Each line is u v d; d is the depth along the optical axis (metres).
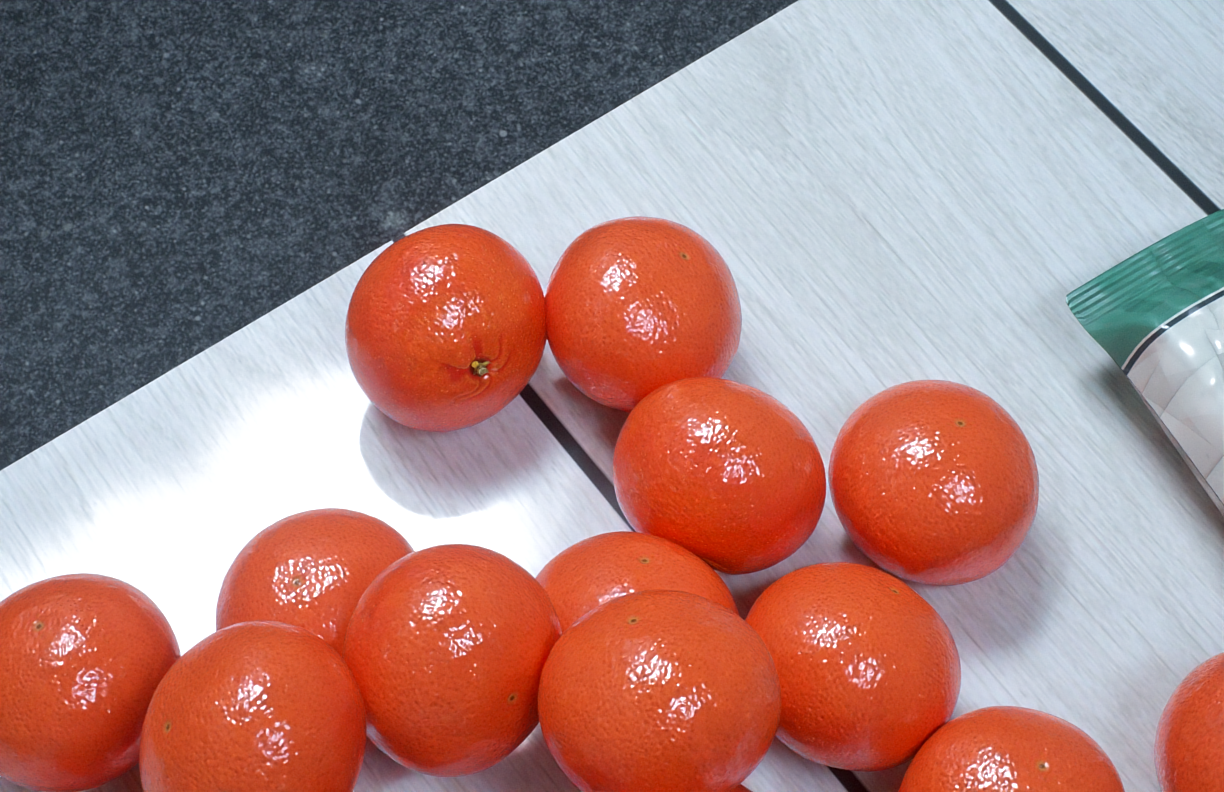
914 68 0.871
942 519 0.732
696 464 0.728
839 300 0.824
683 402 0.738
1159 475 0.793
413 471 0.789
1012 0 0.887
